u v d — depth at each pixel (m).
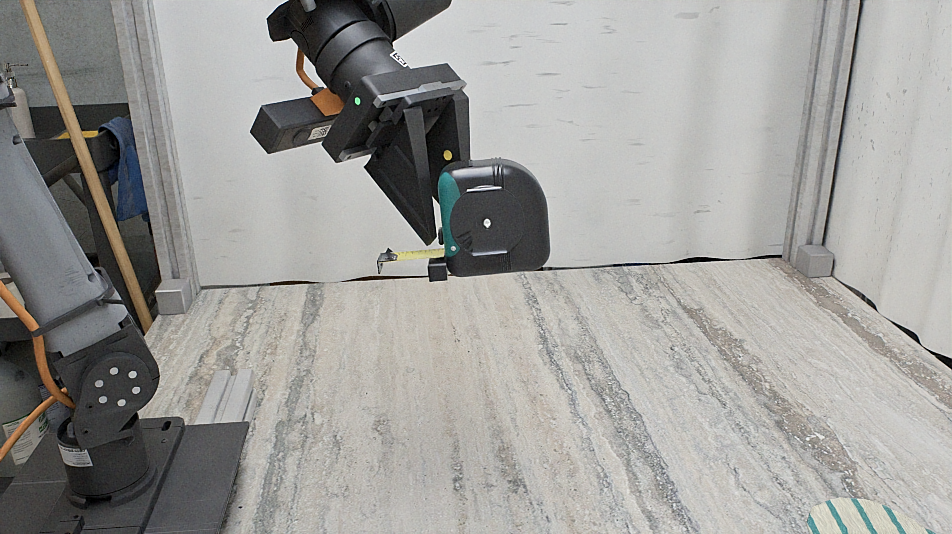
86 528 0.577
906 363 0.889
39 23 1.328
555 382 0.867
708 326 0.985
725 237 1.177
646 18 1.041
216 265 1.119
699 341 0.949
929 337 0.915
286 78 1.026
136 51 0.953
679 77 1.071
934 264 0.912
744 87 1.090
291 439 0.776
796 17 1.059
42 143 1.477
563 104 1.078
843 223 1.090
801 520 0.653
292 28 0.591
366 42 0.574
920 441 0.751
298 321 1.018
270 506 0.683
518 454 0.747
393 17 0.597
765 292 1.075
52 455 0.678
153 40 0.965
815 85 1.060
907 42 0.936
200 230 1.097
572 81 1.064
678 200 1.143
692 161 1.128
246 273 1.124
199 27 0.989
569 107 1.078
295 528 0.657
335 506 0.682
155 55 0.961
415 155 0.552
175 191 1.019
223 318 1.030
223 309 1.055
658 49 1.057
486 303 1.059
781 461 0.728
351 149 0.573
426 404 0.831
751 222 1.167
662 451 0.747
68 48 2.103
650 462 0.732
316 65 0.586
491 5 1.015
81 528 0.574
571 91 1.070
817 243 1.141
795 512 0.663
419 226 0.583
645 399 0.832
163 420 0.709
